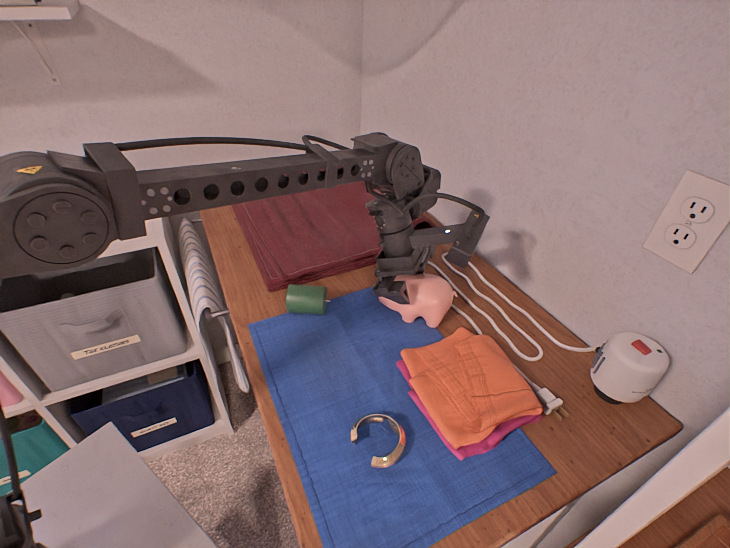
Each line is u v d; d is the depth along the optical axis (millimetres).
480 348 598
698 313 506
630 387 519
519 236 756
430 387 558
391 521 439
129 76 928
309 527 434
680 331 532
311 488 465
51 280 1064
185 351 1075
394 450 481
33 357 887
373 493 462
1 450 995
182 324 1161
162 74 954
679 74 459
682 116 467
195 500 1189
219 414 1340
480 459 498
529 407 512
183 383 1135
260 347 633
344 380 587
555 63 596
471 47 743
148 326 970
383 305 719
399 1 908
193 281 859
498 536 432
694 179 468
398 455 483
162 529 559
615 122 539
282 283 744
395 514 445
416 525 437
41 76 861
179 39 929
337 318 687
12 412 929
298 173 423
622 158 542
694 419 545
